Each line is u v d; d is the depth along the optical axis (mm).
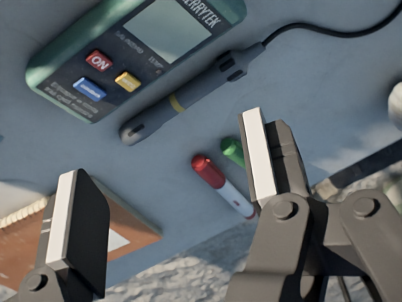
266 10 463
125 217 639
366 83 559
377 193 131
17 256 660
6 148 529
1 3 406
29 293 151
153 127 515
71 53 420
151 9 401
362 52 523
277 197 142
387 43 520
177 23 416
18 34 431
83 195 180
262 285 120
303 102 563
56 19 428
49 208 181
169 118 512
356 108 587
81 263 164
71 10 425
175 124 551
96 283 169
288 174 153
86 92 446
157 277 2470
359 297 3194
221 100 537
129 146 530
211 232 725
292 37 492
